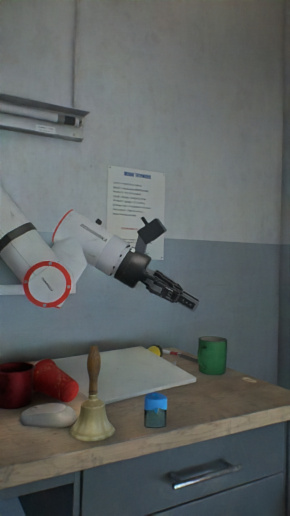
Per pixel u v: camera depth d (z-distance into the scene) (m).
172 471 0.825
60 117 1.253
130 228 1.445
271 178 1.780
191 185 1.574
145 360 1.162
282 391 1.034
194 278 1.581
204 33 1.604
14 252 0.696
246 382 1.102
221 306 1.645
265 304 1.762
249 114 1.718
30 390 0.893
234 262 1.678
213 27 1.626
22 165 1.266
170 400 0.947
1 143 1.236
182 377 1.084
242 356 1.699
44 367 0.956
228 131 1.663
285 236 1.780
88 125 1.371
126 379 1.023
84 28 1.364
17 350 1.258
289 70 1.788
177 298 0.802
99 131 1.390
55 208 1.316
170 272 1.528
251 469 0.927
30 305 1.277
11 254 0.698
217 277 1.635
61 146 1.326
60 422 0.778
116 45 1.421
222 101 1.648
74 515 0.730
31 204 1.279
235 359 1.681
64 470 0.680
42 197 1.296
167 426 0.800
